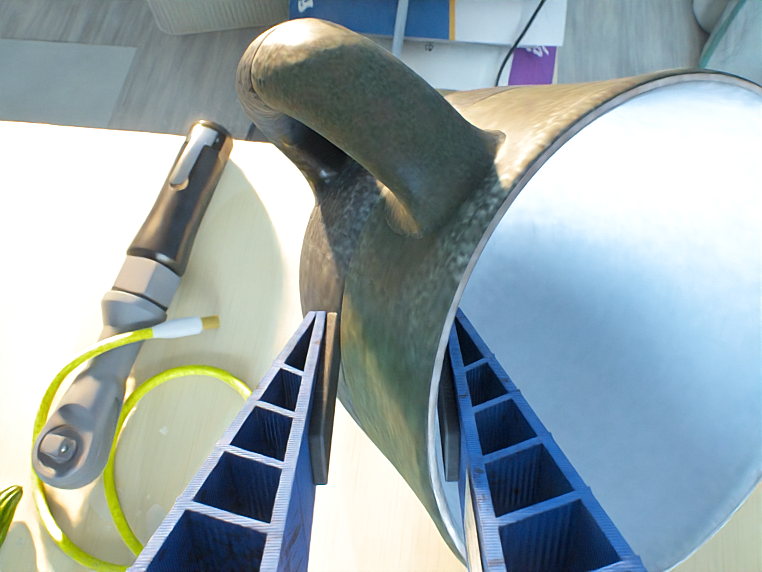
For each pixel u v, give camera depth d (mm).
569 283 178
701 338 146
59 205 456
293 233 442
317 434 85
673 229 148
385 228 106
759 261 132
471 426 81
